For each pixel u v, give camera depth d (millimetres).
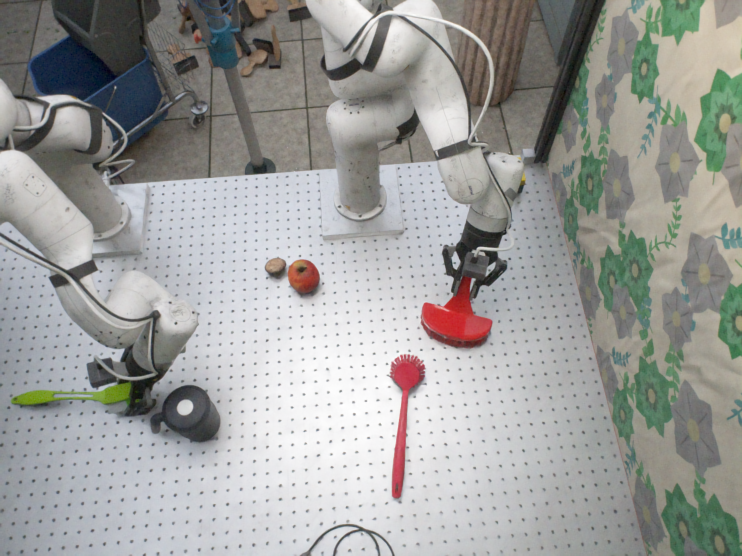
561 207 1445
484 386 1278
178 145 2507
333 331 1336
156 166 2460
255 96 2622
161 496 1189
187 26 2817
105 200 1365
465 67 2438
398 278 1393
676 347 961
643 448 1108
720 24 785
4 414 1261
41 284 1395
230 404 1266
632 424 1146
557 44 2603
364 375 1291
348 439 1231
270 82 2657
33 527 1163
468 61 2398
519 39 2297
